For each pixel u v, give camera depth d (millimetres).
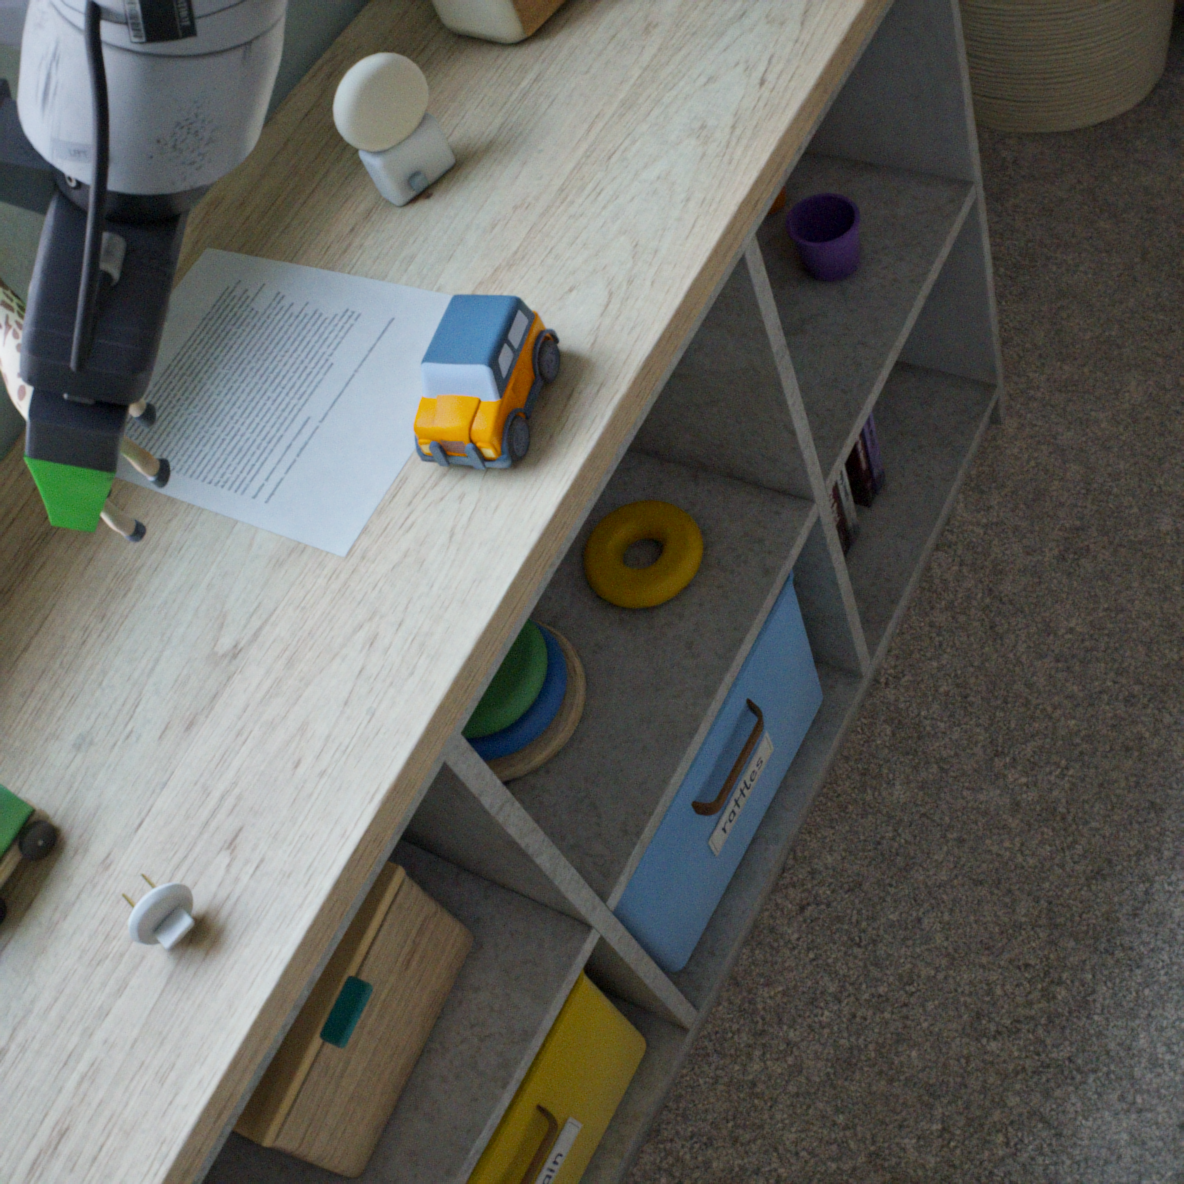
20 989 631
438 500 709
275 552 723
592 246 771
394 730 646
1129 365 1375
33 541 783
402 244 818
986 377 1326
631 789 922
